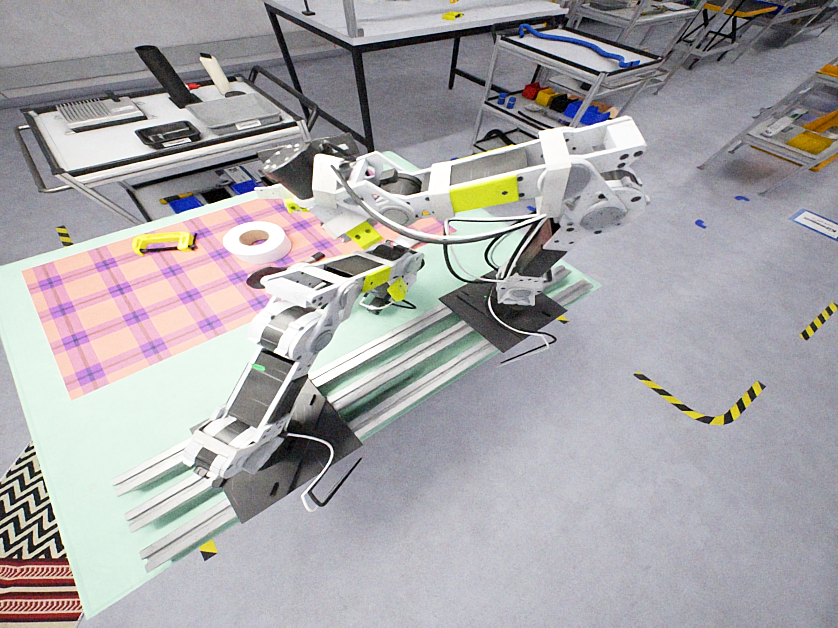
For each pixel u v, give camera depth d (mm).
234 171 1354
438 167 314
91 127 892
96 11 2310
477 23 1735
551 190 266
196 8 2568
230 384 579
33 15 2180
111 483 483
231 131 920
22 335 613
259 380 343
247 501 444
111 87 2706
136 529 424
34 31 2241
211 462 322
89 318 641
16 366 578
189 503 473
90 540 443
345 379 596
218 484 446
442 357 633
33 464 1122
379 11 1725
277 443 411
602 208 289
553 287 752
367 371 607
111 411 542
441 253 797
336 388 585
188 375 585
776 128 2092
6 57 2274
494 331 624
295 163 281
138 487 469
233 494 447
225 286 704
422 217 335
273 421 351
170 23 2563
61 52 2391
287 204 402
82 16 2296
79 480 483
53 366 582
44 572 962
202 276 716
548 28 1652
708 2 3371
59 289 677
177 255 748
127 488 450
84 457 501
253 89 1096
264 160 335
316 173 287
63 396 552
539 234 402
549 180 256
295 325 294
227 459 322
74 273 703
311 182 304
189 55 2786
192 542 419
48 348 601
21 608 916
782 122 2055
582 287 717
